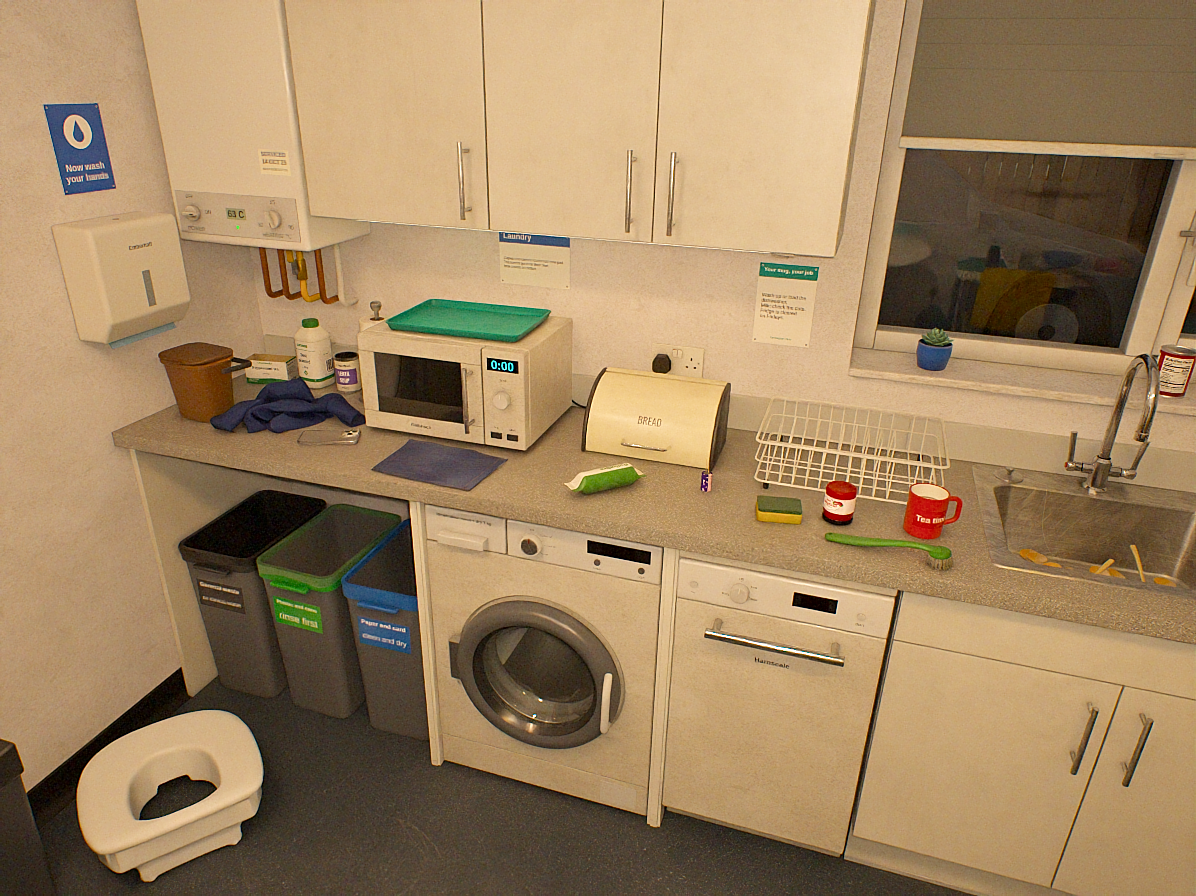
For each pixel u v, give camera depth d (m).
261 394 2.202
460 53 1.777
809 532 1.740
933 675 1.714
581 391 2.358
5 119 1.783
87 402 2.080
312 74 1.903
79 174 1.963
